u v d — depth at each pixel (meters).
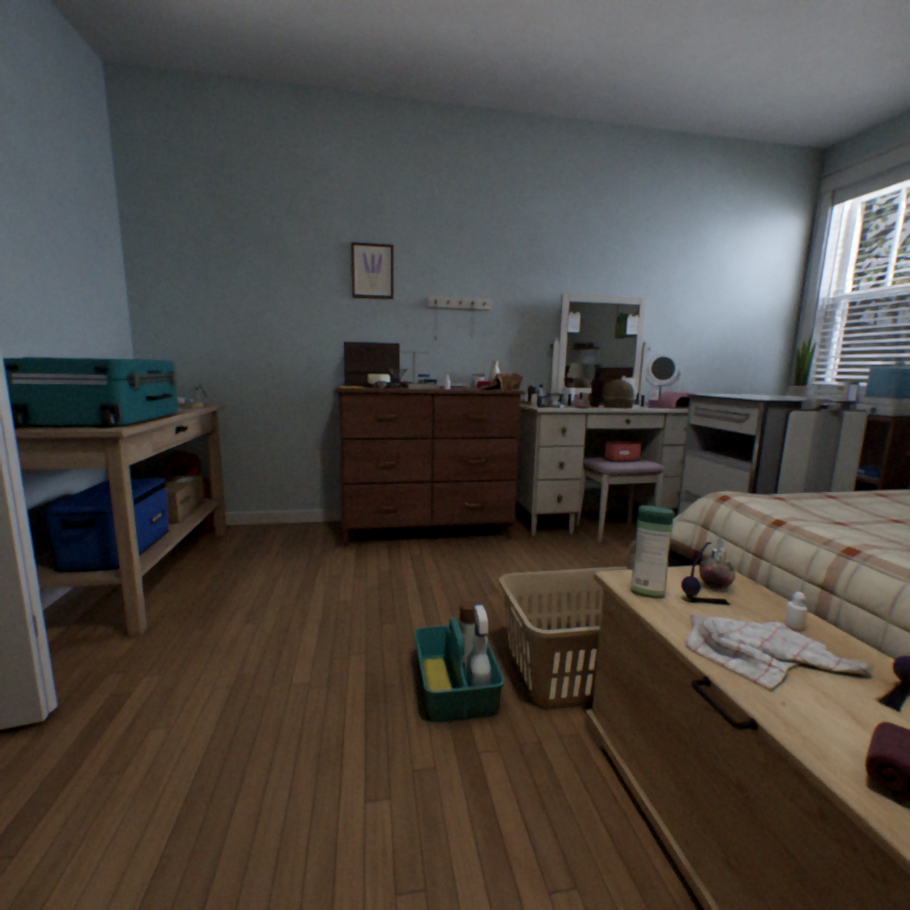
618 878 0.913
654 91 2.489
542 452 2.647
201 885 0.886
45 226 1.902
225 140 2.487
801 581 1.098
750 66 2.271
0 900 0.855
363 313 2.772
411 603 1.959
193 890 0.877
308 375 2.784
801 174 3.090
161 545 1.952
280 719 1.304
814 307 3.173
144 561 1.792
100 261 2.293
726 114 2.696
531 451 2.722
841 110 2.631
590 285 2.981
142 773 1.124
